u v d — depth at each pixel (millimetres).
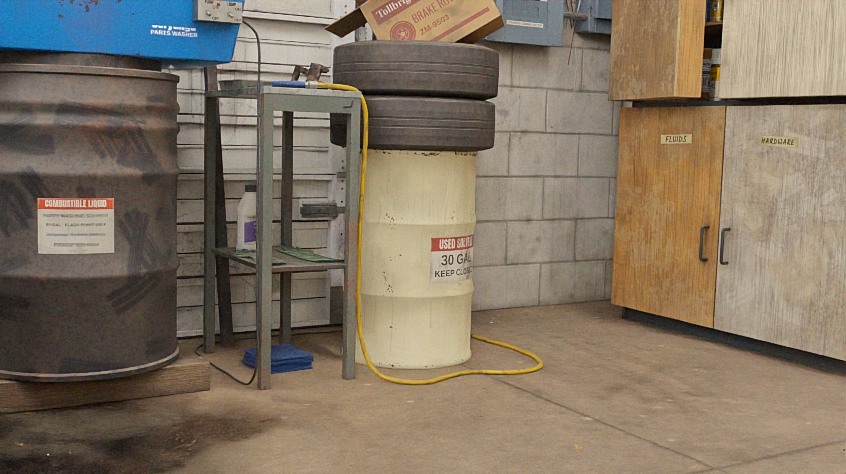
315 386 2981
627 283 4134
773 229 3466
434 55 3071
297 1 3733
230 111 3640
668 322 4053
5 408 2606
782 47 3355
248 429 2534
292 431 2527
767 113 3474
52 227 2569
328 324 3895
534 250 4469
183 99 3544
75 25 2550
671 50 3598
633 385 3100
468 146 3170
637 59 3872
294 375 3108
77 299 2603
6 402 2606
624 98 3987
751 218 3550
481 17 3166
